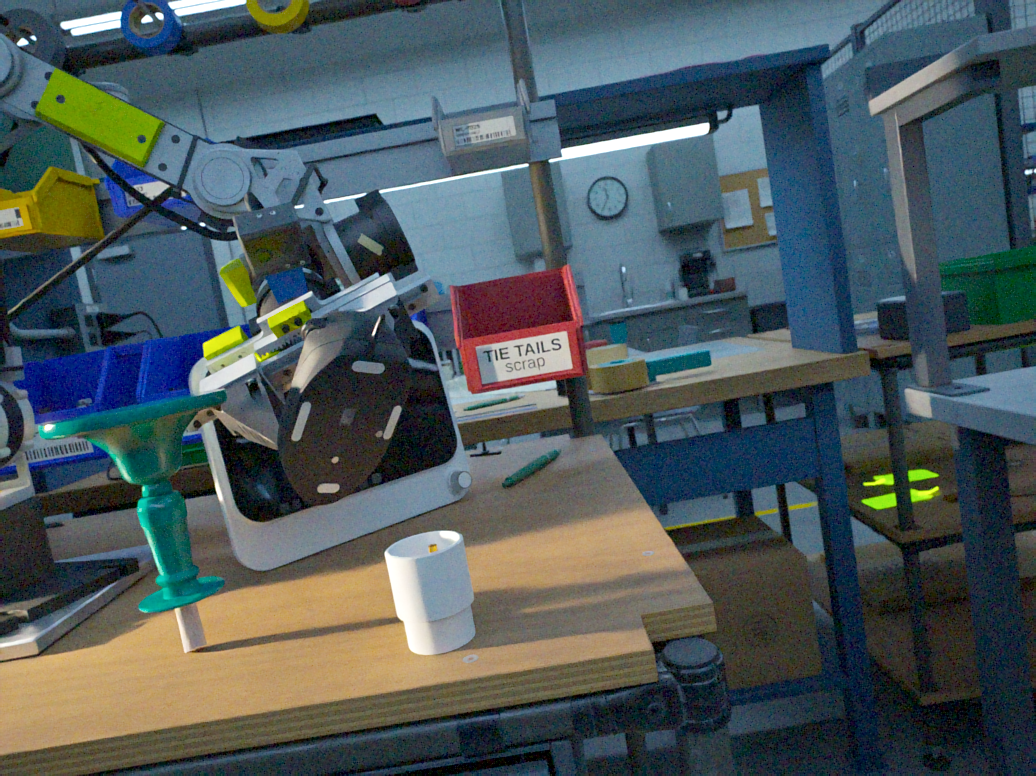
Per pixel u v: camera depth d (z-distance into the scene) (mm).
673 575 431
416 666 373
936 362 871
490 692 351
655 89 1268
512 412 1344
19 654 482
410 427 679
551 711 360
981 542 854
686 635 389
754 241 5694
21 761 357
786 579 1436
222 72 5695
